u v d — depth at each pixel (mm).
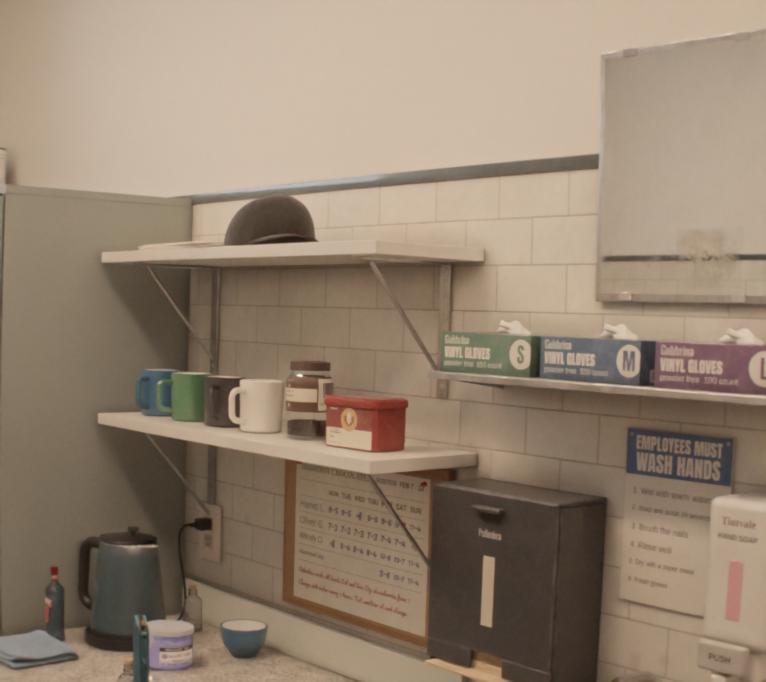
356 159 2322
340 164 2359
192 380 2477
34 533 2542
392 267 2243
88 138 3160
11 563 2510
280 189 2499
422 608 2152
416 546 2109
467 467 2095
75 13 3237
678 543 1753
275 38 2525
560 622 1805
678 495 1754
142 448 2704
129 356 2674
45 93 3369
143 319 2693
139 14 2965
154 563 2468
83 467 2612
